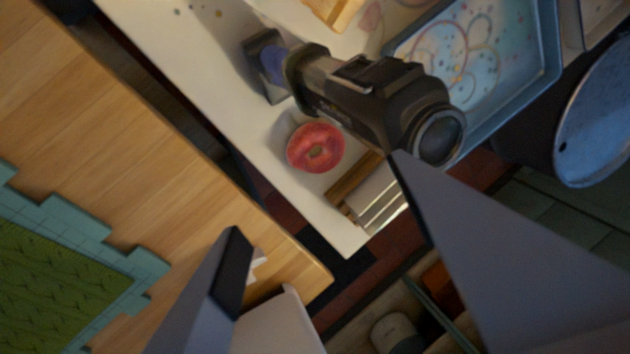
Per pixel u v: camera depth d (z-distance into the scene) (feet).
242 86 1.513
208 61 1.416
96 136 1.316
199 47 1.381
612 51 2.816
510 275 0.175
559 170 3.266
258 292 1.990
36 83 1.175
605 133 3.416
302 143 1.666
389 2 1.607
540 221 5.628
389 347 6.230
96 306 1.564
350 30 1.591
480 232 0.208
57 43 1.151
